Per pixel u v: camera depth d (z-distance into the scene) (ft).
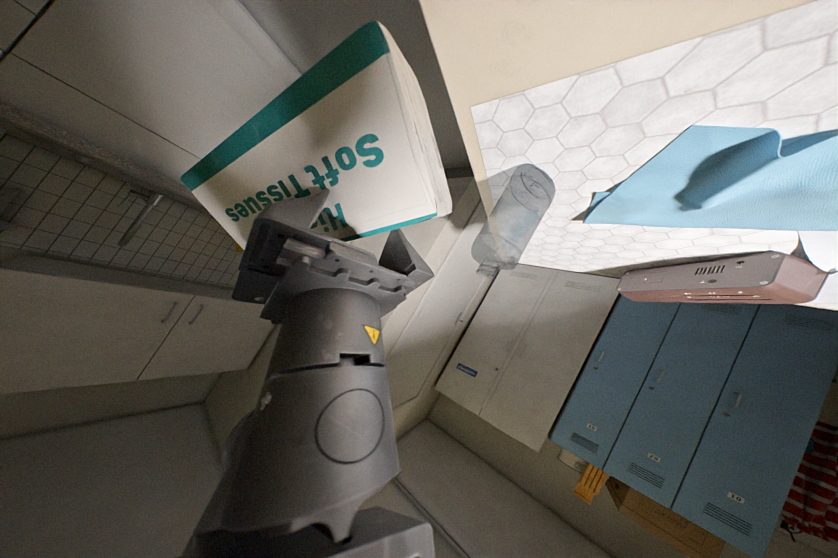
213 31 2.065
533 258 1.718
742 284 0.856
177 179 2.267
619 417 4.314
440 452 6.095
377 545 0.194
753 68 0.416
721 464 3.546
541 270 6.128
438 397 7.768
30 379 2.475
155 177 2.082
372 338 0.332
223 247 4.084
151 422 4.063
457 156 3.313
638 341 4.585
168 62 1.949
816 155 0.499
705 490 3.531
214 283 4.205
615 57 0.466
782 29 0.365
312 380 0.245
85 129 1.782
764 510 3.223
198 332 3.537
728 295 0.927
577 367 4.931
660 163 0.648
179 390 4.513
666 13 0.390
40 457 3.015
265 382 0.267
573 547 4.531
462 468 5.755
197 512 3.011
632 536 4.620
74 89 1.684
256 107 2.501
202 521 0.242
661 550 4.385
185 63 2.018
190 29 1.966
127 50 1.782
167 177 2.211
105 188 2.871
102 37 1.685
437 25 0.516
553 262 1.660
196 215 3.632
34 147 2.424
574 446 4.480
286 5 2.111
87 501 2.749
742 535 3.236
